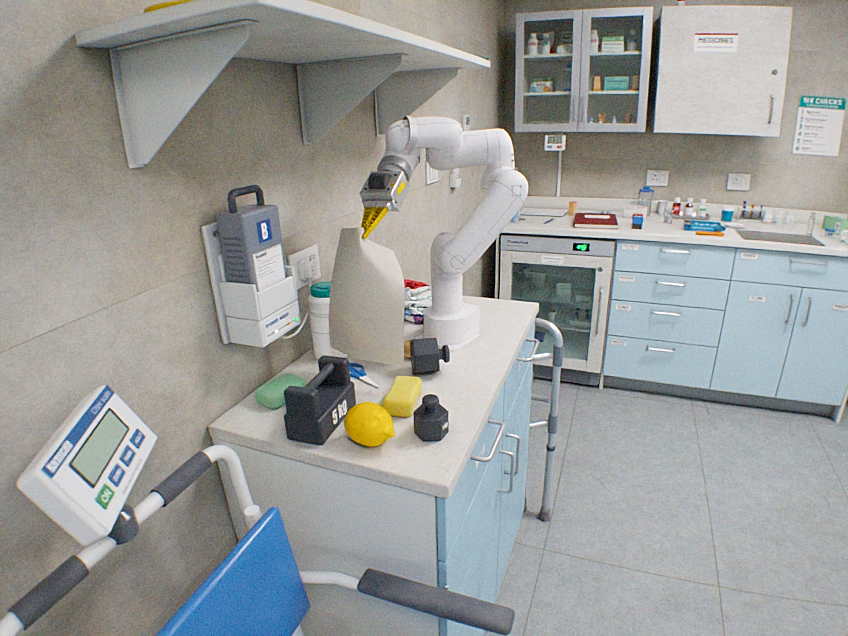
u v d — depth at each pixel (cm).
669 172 276.5
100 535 52.9
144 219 79.5
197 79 66.3
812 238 222.8
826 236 227.1
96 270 72.3
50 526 67.7
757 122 225.3
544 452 227.8
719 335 242.0
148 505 68.0
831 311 217.8
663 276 242.8
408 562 89.7
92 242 71.2
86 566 57.7
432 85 140.7
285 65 107.9
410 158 110.4
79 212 68.6
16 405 62.4
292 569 83.2
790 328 227.7
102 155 70.9
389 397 97.9
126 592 81.3
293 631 82.7
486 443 106.8
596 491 202.4
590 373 276.3
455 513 88.4
